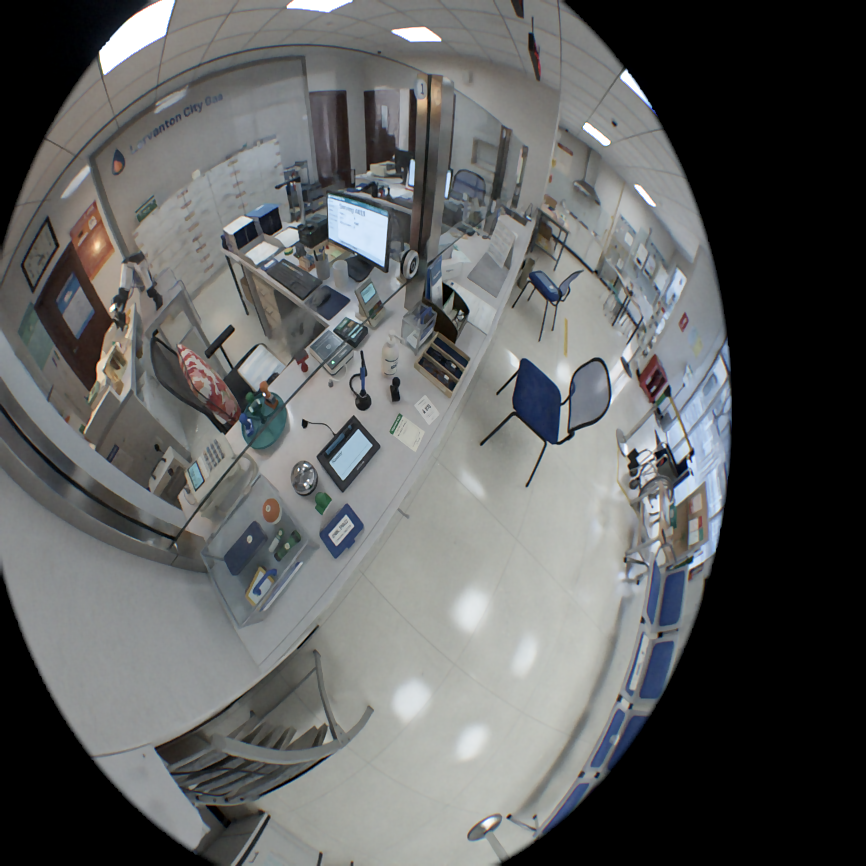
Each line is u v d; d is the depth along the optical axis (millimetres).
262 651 449
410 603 1114
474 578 1126
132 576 241
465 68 1454
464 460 1475
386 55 1953
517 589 1032
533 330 2037
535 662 746
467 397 1696
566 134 1767
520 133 1679
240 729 322
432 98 354
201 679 236
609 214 1943
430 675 891
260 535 565
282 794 419
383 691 875
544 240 2898
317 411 782
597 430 1414
